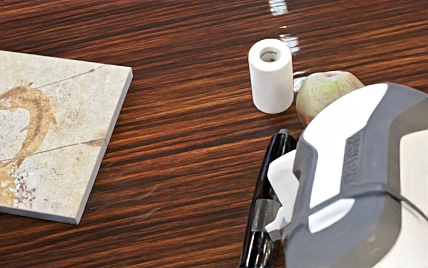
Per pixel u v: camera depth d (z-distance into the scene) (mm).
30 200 1030
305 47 1135
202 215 1018
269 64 1029
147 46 1159
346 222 457
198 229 1009
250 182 1036
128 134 1087
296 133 1067
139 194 1040
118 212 1030
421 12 1149
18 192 1038
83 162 1052
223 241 998
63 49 1169
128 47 1161
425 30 1133
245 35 1154
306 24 1155
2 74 1134
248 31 1157
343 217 463
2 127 1090
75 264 999
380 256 436
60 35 1182
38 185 1040
